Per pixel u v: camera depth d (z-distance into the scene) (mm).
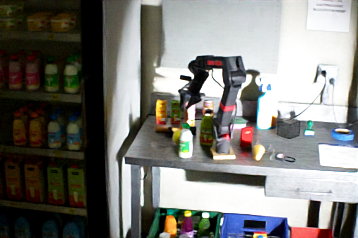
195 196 3284
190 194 3284
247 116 3057
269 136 2789
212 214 3002
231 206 3274
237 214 2984
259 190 3216
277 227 2978
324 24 2856
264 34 2898
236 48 2943
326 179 2430
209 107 2854
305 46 2914
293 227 3042
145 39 3021
